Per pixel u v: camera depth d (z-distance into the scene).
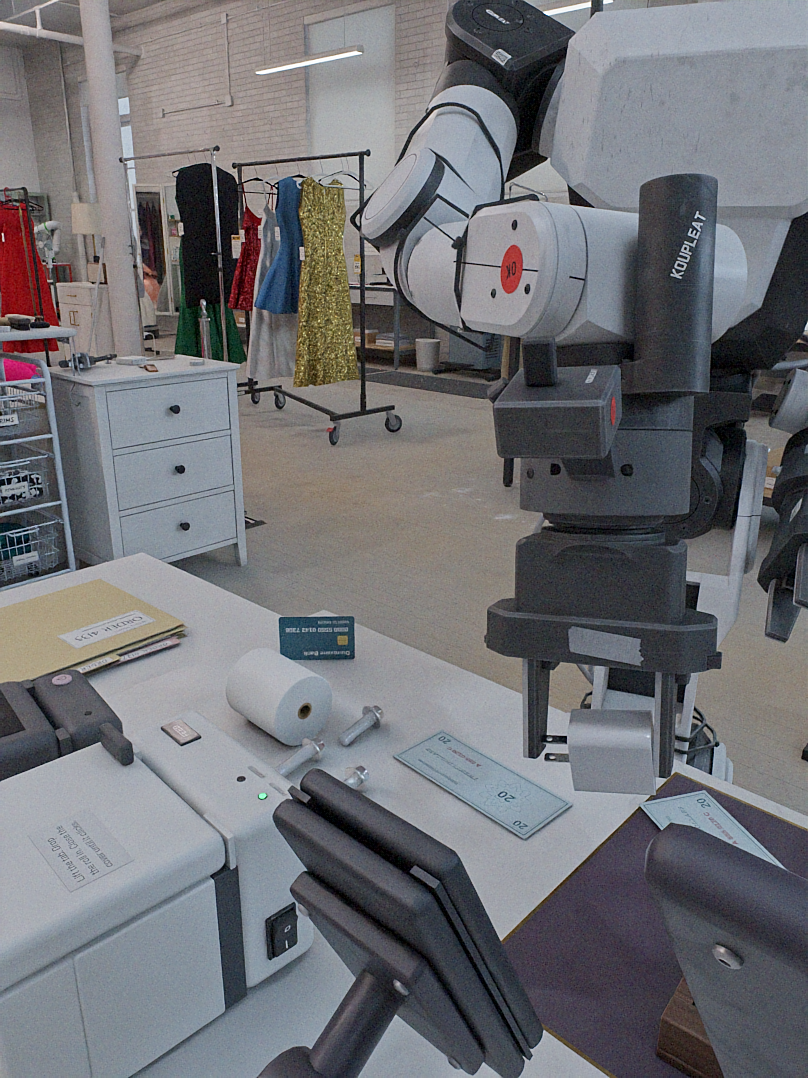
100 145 6.867
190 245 5.932
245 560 3.268
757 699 2.328
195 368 2.904
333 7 8.768
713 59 0.654
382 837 0.312
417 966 0.307
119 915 0.431
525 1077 0.471
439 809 0.695
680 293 0.365
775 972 0.178
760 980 0.189
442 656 2.558
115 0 10.614
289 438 5.452
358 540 3.565
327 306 5.428
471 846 0.652
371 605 2.918
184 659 1.007
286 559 3.341
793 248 0.701
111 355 2.910
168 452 2.900
